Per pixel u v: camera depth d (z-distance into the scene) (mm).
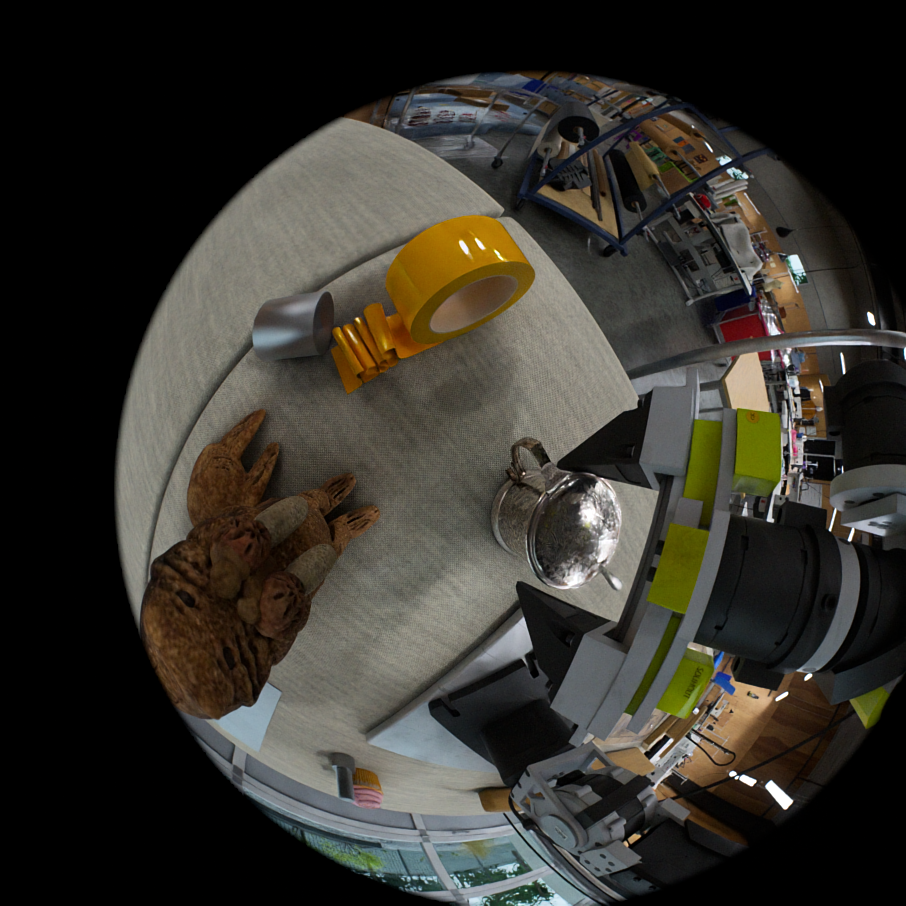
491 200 140
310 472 120
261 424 96
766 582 52
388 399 141
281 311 65
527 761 132
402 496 153
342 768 97
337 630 132
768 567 53
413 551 159
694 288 1995
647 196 1595
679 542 72
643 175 720
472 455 174
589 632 95
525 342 182
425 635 167
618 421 123
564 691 86
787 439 2518
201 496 53
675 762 1124
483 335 165
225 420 77
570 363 205
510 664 193
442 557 170
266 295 72
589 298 1237
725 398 780
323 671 123
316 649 122
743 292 1861
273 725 77
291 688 103
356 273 109
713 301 2316
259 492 91
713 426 91
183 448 52
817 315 3908
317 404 117
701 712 540
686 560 69
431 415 156
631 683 72
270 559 58
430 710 150
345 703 130
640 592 97
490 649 182
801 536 53
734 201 1125
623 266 1369
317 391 115
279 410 103
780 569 50
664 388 102
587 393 217
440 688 164
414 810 153
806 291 3609
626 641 89
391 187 89
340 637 133
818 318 3958
